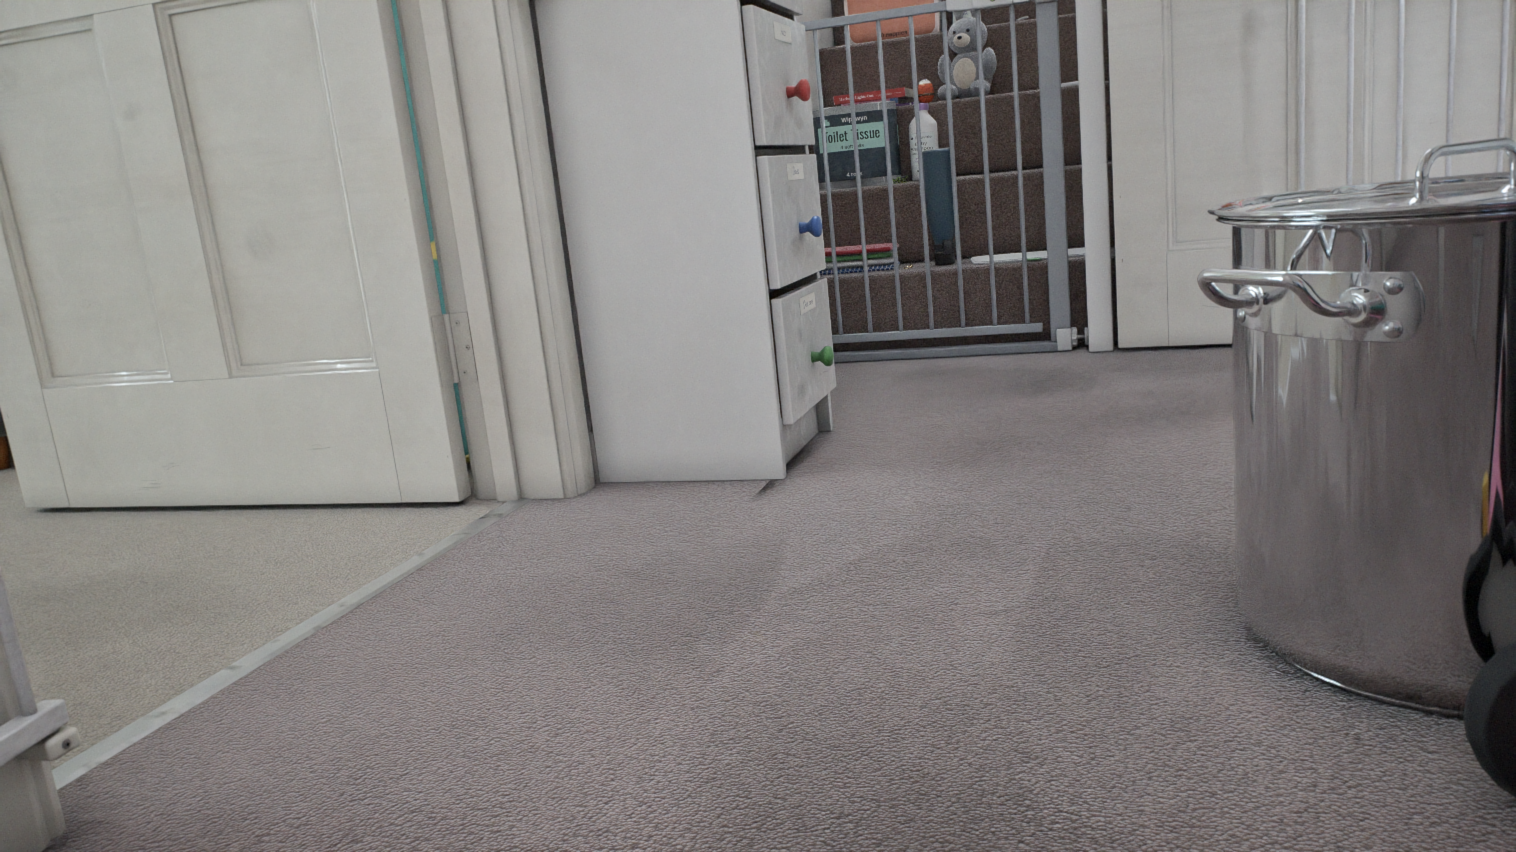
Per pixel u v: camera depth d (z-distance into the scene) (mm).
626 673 1024
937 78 3058
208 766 928
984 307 2502
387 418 1652
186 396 1749
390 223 1573
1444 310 730
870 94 2934
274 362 1701
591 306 1649
